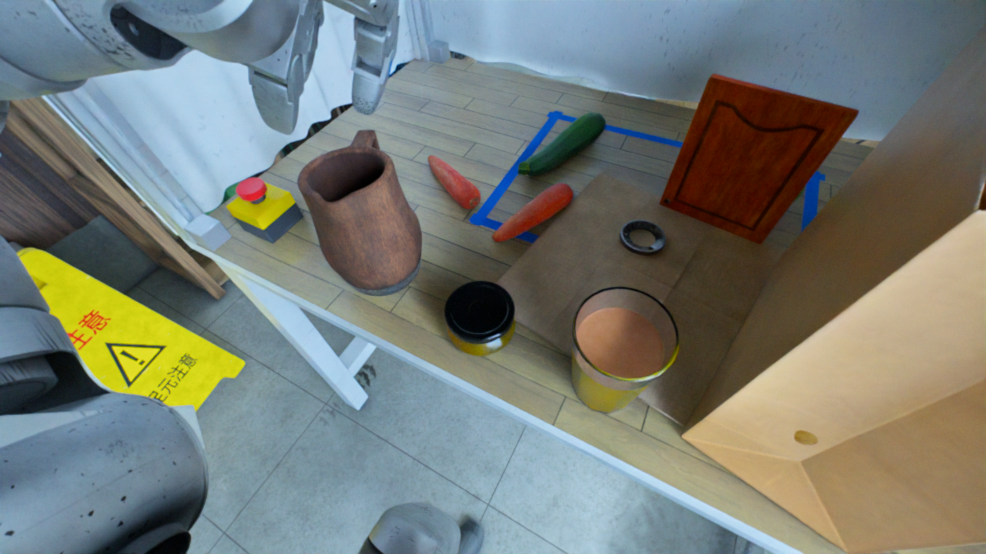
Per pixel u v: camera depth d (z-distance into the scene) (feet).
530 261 1.889
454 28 3.151
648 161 2.328
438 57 3.146
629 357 1.178
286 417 4.157
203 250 2.085
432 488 3.696
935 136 0.854
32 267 2.996
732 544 3.342
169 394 3.868
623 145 2.431
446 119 2.687
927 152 0.836
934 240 0.570
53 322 0.494
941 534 0.899
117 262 5.066
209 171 2.204
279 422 4.128
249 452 3.959
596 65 2.827
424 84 2.989
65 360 0.546
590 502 3.574
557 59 2.888
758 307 1.538
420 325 1.718
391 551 1.480
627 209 2.074
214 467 3.887
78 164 3.450
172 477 0.476
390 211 1.503
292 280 1.898
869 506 1.019
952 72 1.051
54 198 4.312
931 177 0.725
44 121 3.177
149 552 0.446
